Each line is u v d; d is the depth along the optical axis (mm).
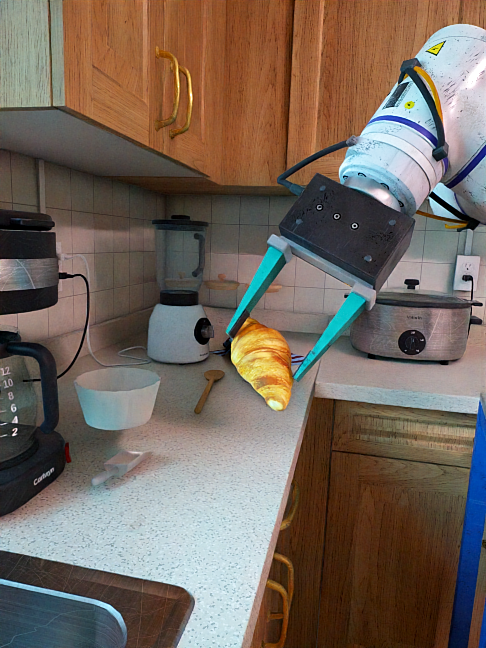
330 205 484
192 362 1234
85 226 1262
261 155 1398
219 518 555
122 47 753
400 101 482
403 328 1296
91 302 1321
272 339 483
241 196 1724
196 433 796
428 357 1301
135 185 1528
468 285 1578
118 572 460
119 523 538
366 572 1217
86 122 704
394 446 1147
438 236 1600
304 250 497
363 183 478
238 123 1398
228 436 789
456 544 1158
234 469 676
